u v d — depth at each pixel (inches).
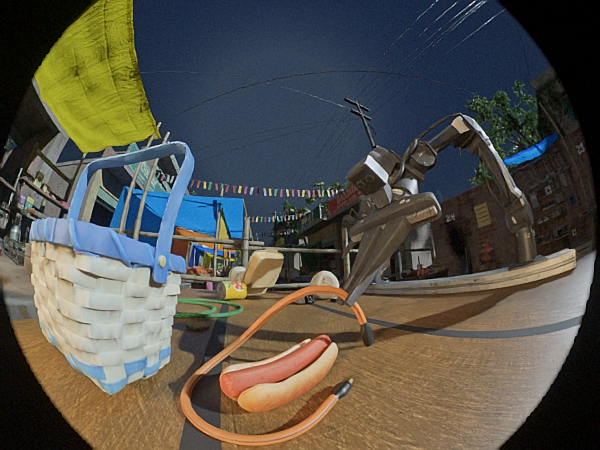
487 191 71.38
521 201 6.32
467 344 3.74
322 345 5.71
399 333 7.92
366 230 8.97
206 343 7.39
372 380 4.09
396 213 7.30
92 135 31.58
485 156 9.62
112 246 2.38
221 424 2.03
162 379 3.10
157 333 3.74
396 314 12.04
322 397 3.59
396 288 22.52
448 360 3.46
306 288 5.85
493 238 66.42
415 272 86.93
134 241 3.14
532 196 32.39
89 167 4.35
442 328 6.49
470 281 11.60
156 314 3.90
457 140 10.69
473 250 82.32
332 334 9.83
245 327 11.38
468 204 88.56
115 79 19.47
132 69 21.44
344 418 2.45
